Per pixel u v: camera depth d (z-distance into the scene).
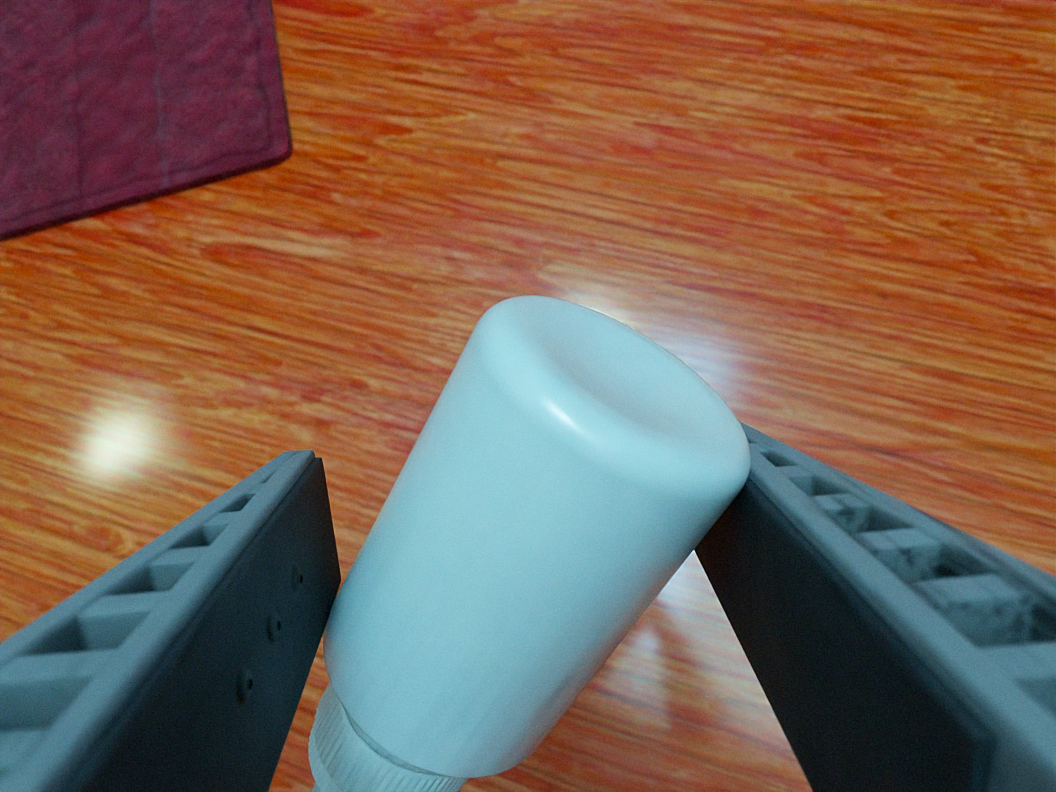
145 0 0.307
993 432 0.217
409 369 0.246
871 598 0.054
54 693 0.052
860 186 0.246
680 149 0.259
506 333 0.075
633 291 0.245
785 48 0.266
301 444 0.243
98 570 0.238
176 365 0.258
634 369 0.086
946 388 0.223
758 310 0.237
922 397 0.223
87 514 0.245
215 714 0.060
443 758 0.087
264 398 0.250
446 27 0.288
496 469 0.072
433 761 0.087
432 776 0.097
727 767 0.199
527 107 0.272
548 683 0.082
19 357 0.267
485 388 0.073
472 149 0.270
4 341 0.270
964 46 0.257
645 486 0.068
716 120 0.261
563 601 0.075
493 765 0.090
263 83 0.286
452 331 0.248
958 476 0.215
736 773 0.199
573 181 0.260
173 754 0.053
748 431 0.093
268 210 0.273
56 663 0.053
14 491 0.251
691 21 0.275
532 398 0.069
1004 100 0.249
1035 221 0.235
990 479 0.213
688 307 0.241
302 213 0.270
